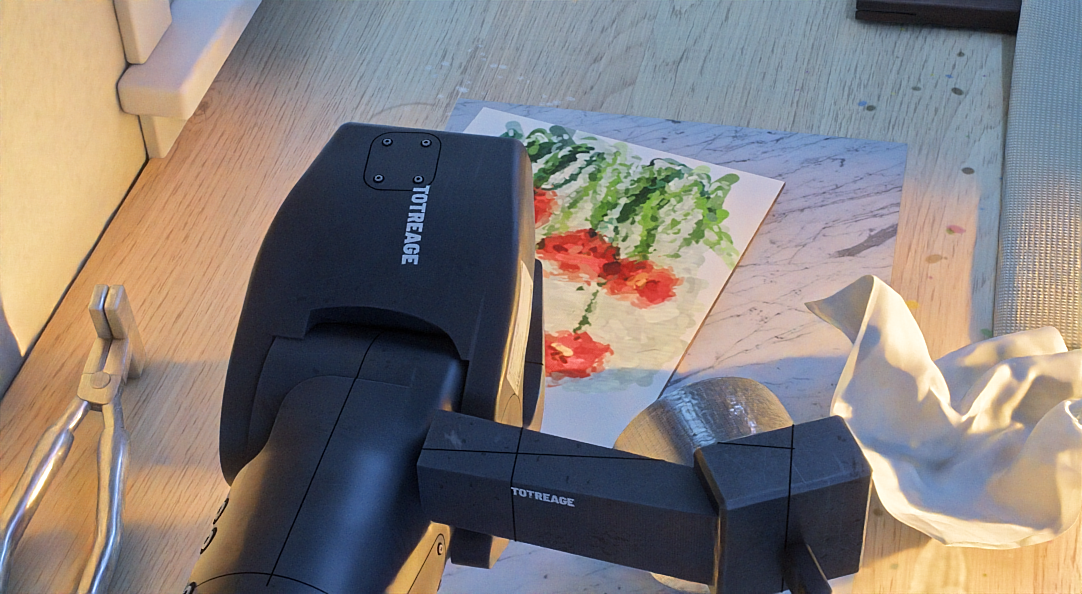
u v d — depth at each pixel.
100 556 0.892
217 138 1.175
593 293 1.043
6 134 0.980
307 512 0.490
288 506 0.492
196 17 1.153
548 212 1.099
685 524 0.481
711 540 0.482
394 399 0.522
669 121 1.168
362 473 0.503
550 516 0.495
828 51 1.222
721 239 1.074
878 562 0.896
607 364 0.999
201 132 1.180
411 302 0.540
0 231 0.987
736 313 1.031
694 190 1.109
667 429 0.843
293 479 0.500
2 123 0.975
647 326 1.021
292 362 0.534
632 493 0.484
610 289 1.045
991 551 0.898
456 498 0.501
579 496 0.486
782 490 0.473
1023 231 1.068
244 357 0.541
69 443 0.945
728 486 0.474
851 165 1.127
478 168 0.565
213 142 1.172
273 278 0.548
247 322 0.545
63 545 0.924
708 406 0.845
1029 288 1.030
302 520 0.488
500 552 0.556
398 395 0.523
